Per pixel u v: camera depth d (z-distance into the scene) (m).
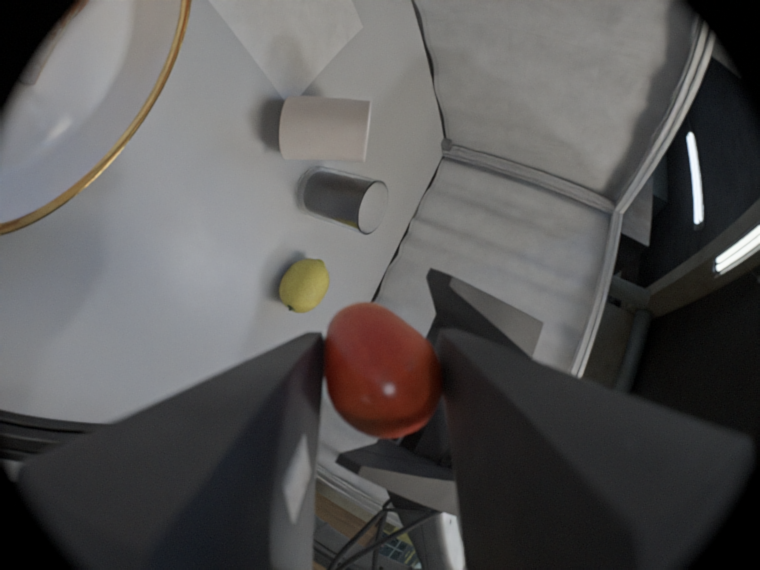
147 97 0.169
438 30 0.524
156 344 0.318
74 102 0.128
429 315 0.839
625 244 2.493
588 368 2.680
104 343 0.247
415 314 0.851
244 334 0.467
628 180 0.624
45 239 0.156
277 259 0.476
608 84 0.419
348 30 0.375
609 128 0.523
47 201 0.125
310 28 0.318
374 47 0.445
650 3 0.187
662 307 2.173
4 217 0.089
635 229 2.343
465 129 0.826
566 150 0.683
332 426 0.822
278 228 0.451
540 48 0.446
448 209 0.884
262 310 0.487
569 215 0.787
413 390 0.080
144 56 0.155
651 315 2.380
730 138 1.029
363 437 0.783
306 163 0.446
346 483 0.738
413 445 0.205
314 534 0.343
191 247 0.326
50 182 0.128
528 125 0.672
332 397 0.086
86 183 0.150
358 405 0.080
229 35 0.235
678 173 2.166
